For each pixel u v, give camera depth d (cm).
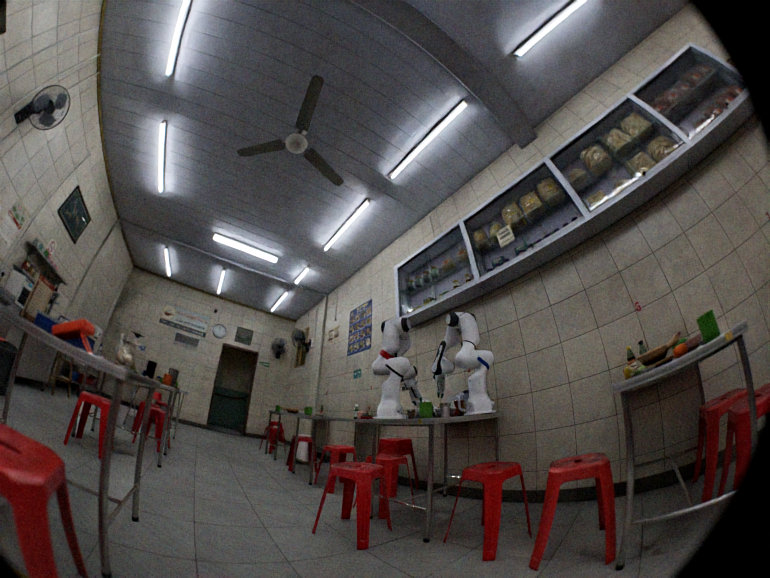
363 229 364.6
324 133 237.9
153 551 38.6
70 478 49.7
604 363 100.6
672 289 66.9
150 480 102.0
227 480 158.5
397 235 370.1
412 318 264.4
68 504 18.4
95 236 283.9
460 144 231.9
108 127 195.2
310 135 240.3
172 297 526.6
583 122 138.6
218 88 186.6
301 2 121.4
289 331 668.3
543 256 156.7
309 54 164.6
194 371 487.3
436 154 247.7
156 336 467.7
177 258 458.6
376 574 55.5
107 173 254.5
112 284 395.9
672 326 62.9
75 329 50.4
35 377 131.1
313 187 303.0
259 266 466.6
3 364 66.2
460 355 131.3
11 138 60.5
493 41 131.0
